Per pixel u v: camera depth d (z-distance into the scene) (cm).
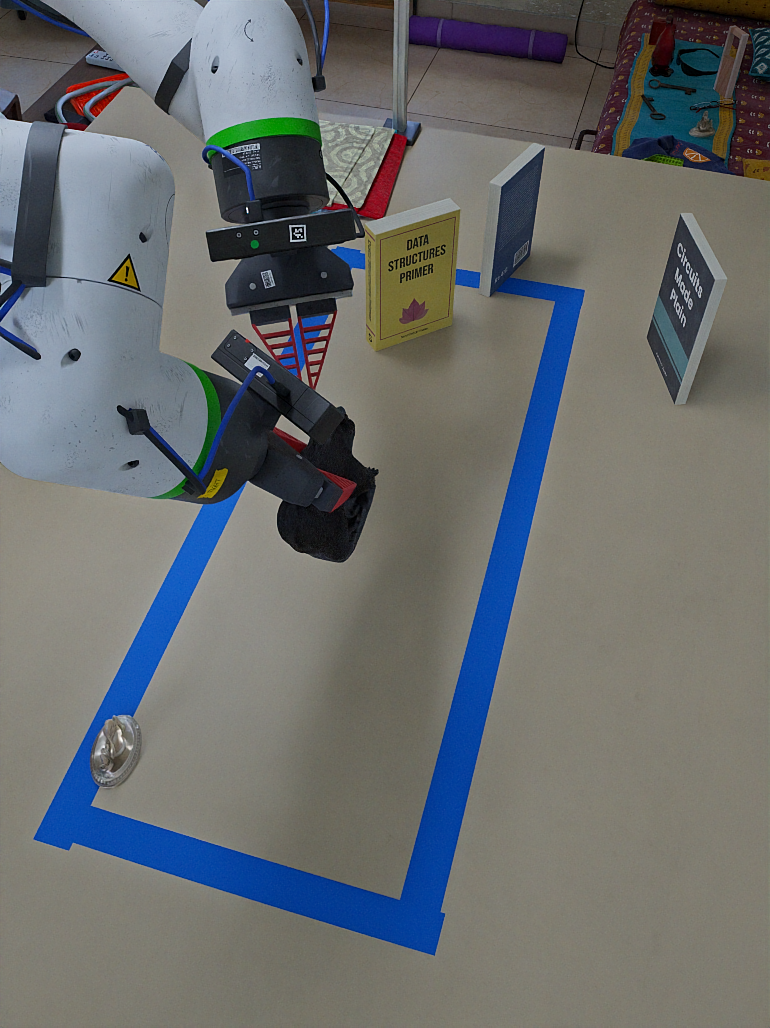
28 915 81.4
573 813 87.6
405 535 107.6
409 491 111.7
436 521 108.9
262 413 75.4
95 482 62.4
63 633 99.3
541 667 97.2
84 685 95.6
